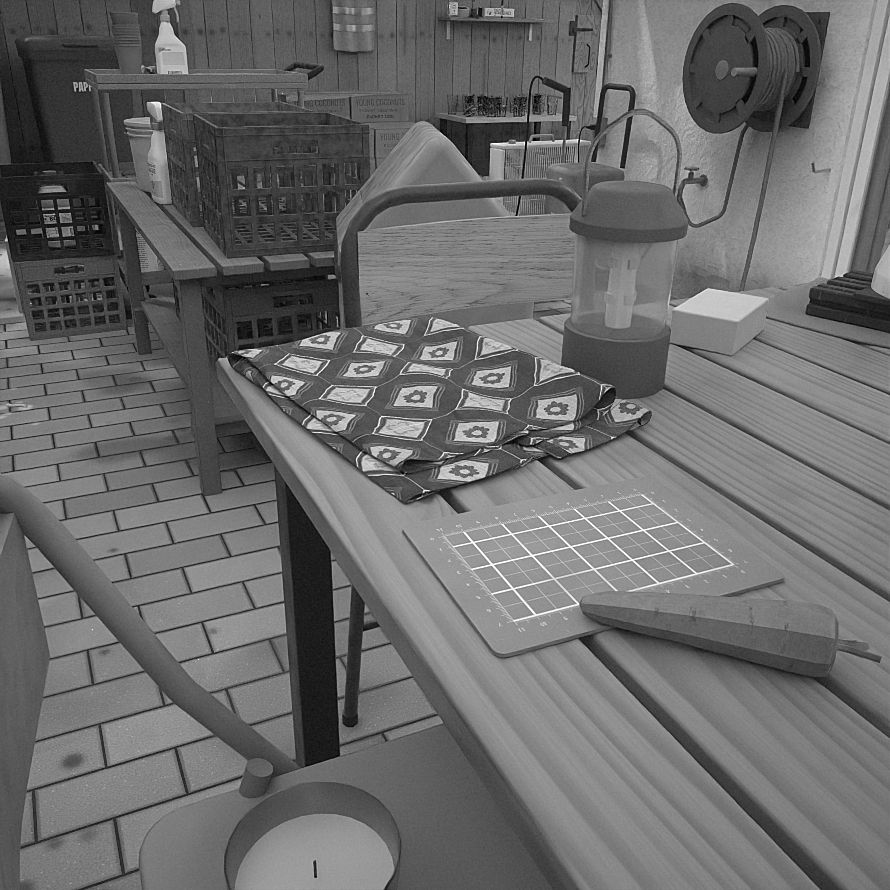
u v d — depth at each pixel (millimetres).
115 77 2964
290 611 855
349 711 1391
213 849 655
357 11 5878
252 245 1916
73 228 3022
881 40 2727
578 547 508
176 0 3027
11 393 2656
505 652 420
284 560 840
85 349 3031
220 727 684
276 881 553
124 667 1527
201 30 5565
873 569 497
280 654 1566
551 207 3902
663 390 745
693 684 406
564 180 3774
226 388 773
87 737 1375
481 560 493
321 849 575
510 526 528
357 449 615
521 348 838
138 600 1707
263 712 1432
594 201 682
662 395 734
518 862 650
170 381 2770
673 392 750
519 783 351
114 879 1147
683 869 316
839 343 869
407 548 509
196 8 5505
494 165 4176
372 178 1794
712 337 831
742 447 643
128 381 2763
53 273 3050
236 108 2433
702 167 3496
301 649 861
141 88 3010
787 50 2847
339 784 592
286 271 2012
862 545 521
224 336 2144
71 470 2202
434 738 763
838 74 2860
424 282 1154
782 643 402
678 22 3481
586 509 549
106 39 4764
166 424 2468
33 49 4607
